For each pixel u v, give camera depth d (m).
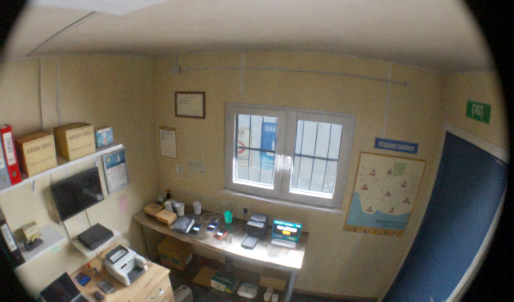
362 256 1.886
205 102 2.067
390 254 1.776
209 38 1.333
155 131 2.363
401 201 1.633
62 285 1.042
